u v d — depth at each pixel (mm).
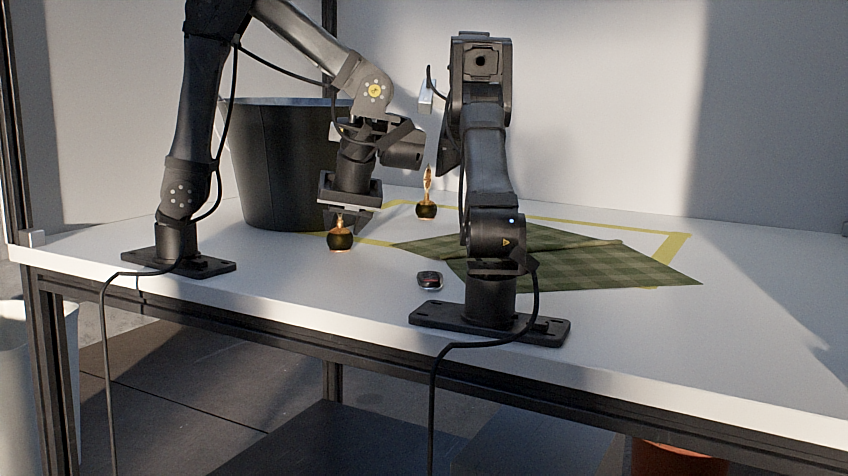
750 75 1458
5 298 2150
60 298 1231
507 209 840
